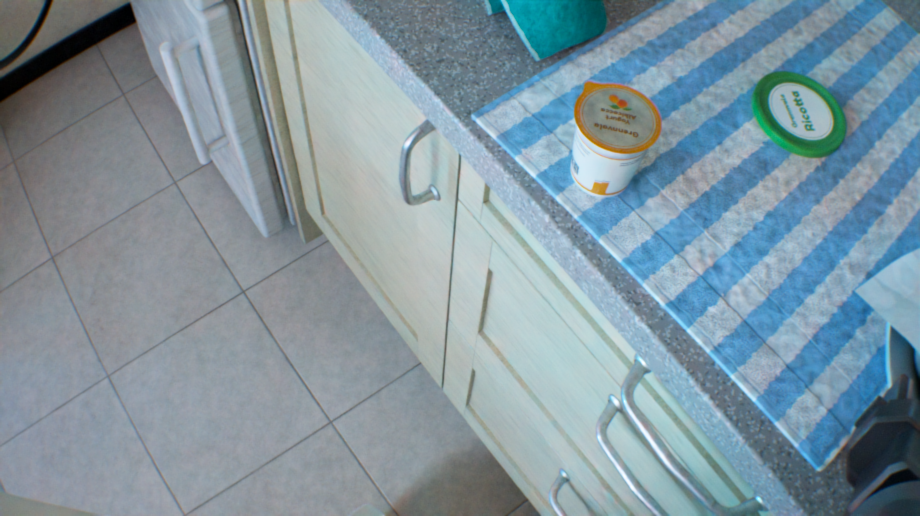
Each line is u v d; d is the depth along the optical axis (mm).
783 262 577
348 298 1561
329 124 1111
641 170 613
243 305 1545
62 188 1668
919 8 759
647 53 677
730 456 535
